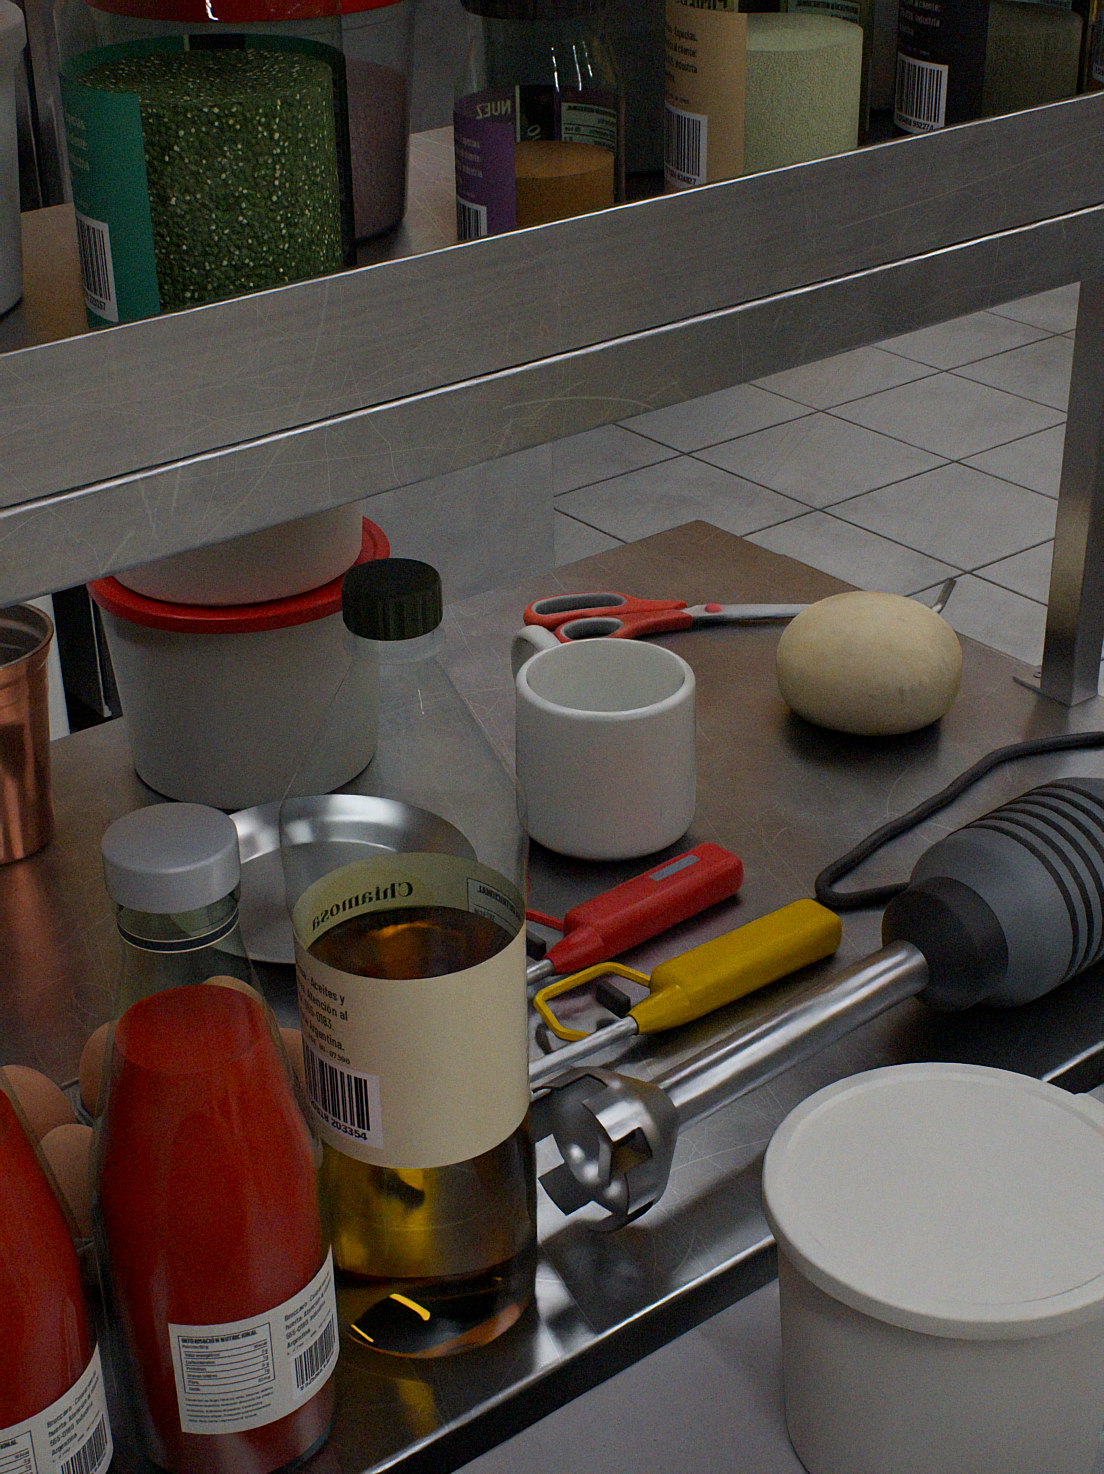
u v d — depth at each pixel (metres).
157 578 1.173
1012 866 1.023
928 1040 1.042
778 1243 0.759
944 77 0.795
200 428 0.606
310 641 1.191
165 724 1.216
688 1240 0.925
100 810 1.239
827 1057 1.032
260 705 1.199
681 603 1.436
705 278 0.701
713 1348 0.864
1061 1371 0.741
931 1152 0.790
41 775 1.184
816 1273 0.740
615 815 1.157
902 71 0.812
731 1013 1.063
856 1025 0.989
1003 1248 0.746
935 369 4.504
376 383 0.637
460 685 1.363
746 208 0.701
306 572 1.181
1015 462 4.065
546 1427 0.830
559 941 1.088
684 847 1.195
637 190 0.834
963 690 1.346
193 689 1.194
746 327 0.720
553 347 0.673
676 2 0.758
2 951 1.119
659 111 0.841
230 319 0.599
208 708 1.199
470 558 3.221
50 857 1.196
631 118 0.839
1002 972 1.022
